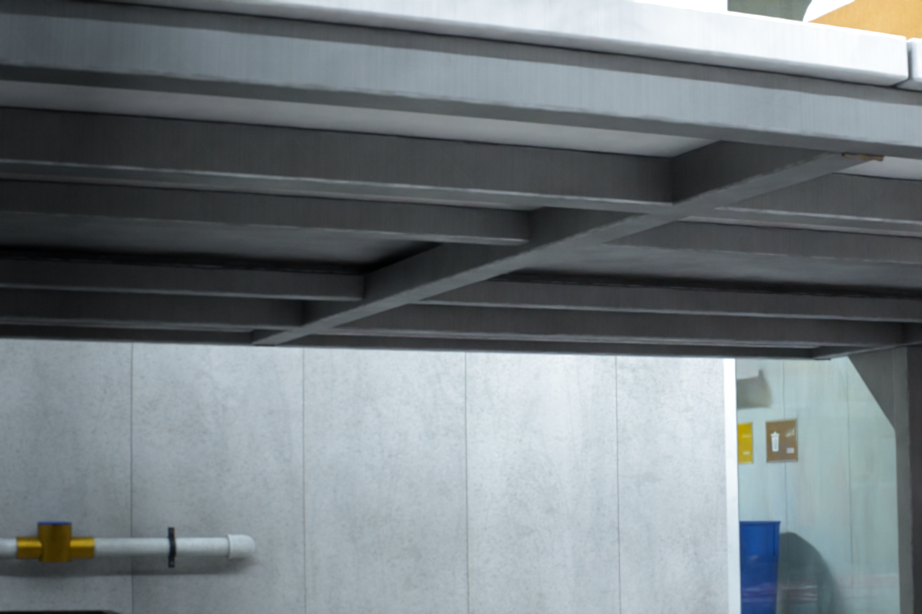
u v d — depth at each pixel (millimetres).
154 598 3603
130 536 3594
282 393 3811
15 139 1112
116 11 885
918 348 2788
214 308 2216
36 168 1130
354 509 3864
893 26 1563
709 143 1321
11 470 3478
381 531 3890
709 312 2288
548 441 4131
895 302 2440
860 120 1125
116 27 884
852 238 1797
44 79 887
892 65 1119
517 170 1303
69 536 3458
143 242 1812
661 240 1681
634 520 4221
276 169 1206
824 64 1091
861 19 1610
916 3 1532
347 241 1846
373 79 957
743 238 1729
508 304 2140
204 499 3689
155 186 1431
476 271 1738
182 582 3640
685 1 4478
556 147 1322
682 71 1060
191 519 3669
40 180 1383
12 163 1111
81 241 1791
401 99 972
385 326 2335
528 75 1006
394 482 3921
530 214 1613
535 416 4122
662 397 4303
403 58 967
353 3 935
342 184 1233
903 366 2780
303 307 2272
